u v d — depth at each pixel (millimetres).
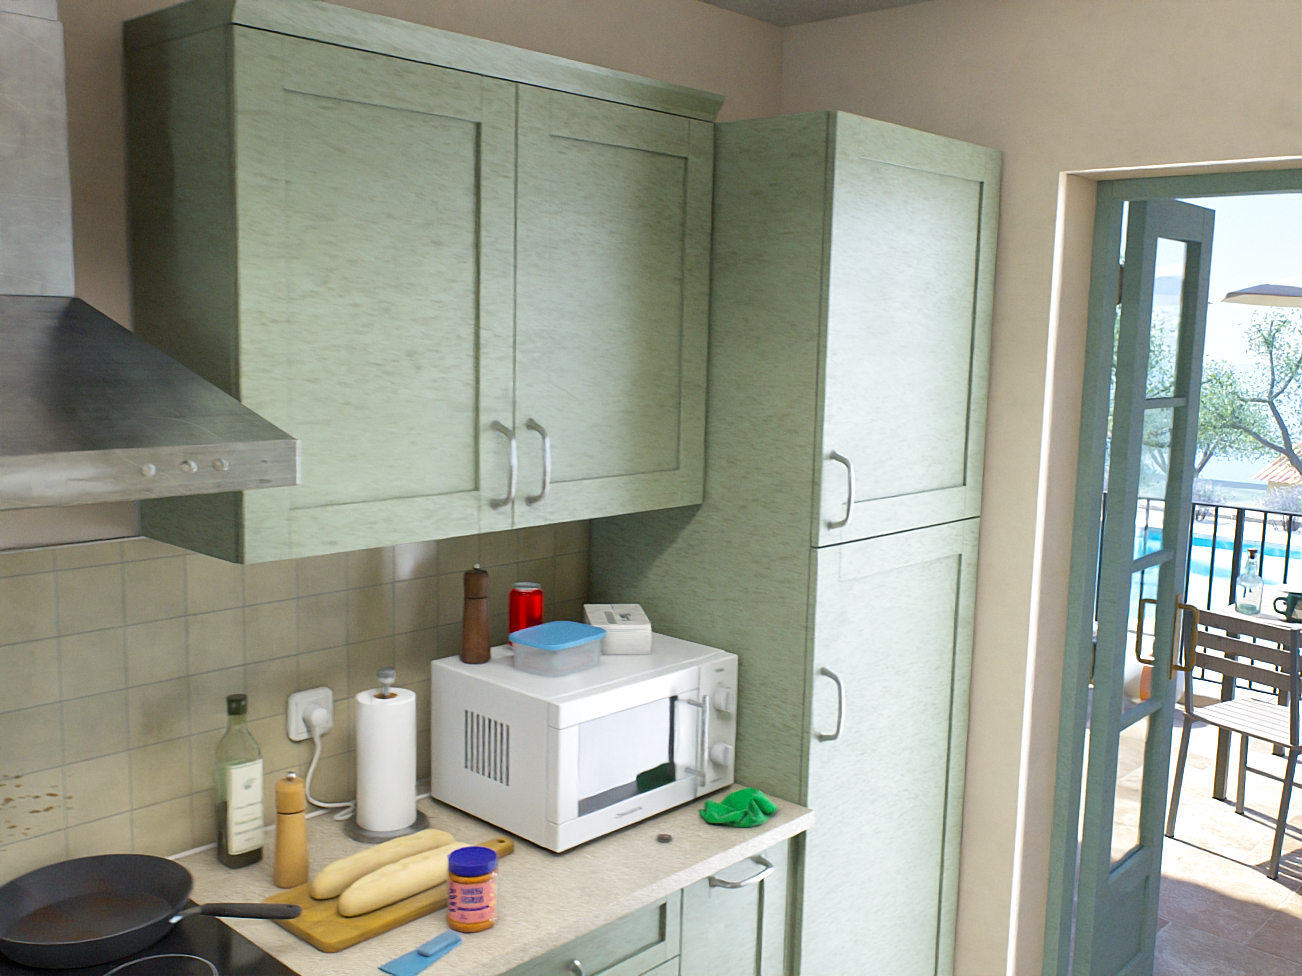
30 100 1526
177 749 2013
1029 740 2703
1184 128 2346
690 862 2061
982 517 2699
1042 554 2651
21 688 1824
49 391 1430
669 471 2332
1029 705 2684
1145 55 2384
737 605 2385
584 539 2639
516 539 2499
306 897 1865
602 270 2159
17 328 1488
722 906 2199
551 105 2024
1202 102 2320
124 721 1943
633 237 2206
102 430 1421
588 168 2109
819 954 2394
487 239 1958
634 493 2268
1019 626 2660
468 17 2288
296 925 1781
